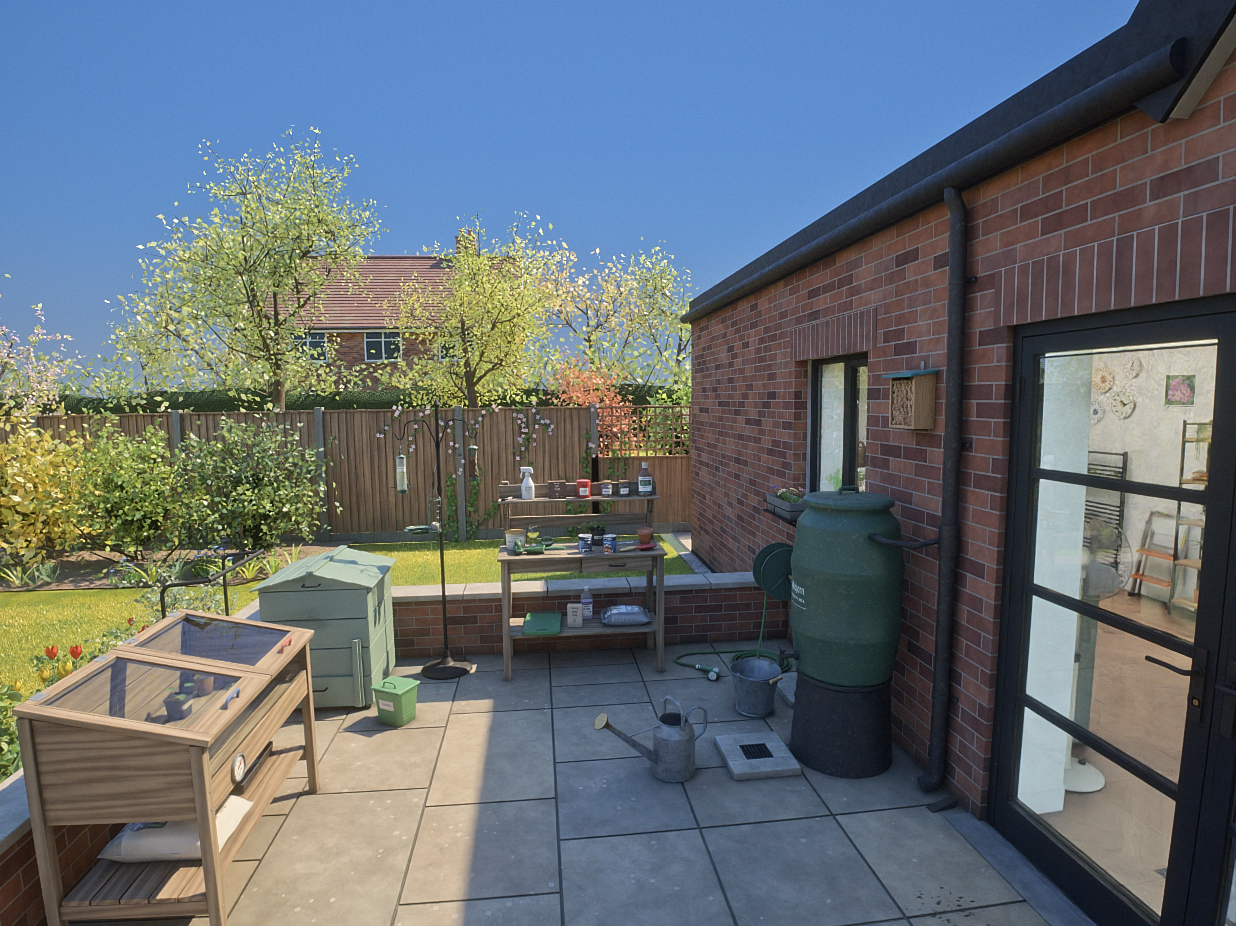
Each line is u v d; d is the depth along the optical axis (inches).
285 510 285.78
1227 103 64.97
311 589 148.47
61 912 79.06
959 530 111.72
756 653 183.34
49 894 78.30
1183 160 70.29
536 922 88.63
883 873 96.75
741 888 94.61
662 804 115.38
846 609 118.96
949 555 111.72
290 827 108.89
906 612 130.36
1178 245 71.33
